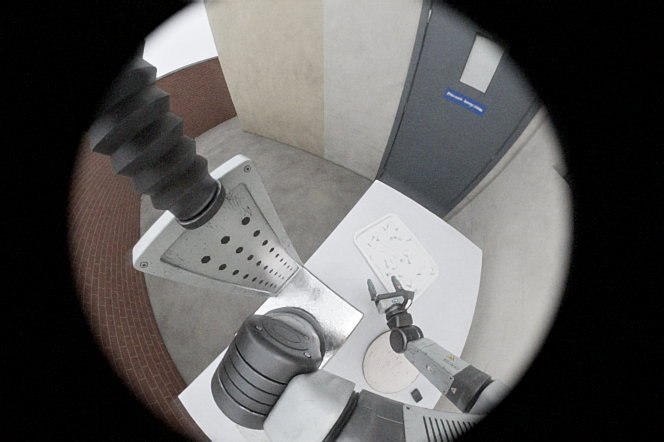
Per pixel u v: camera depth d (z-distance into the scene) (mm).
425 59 530
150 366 432
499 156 595
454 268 539
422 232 658
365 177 1901
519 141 404
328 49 848
